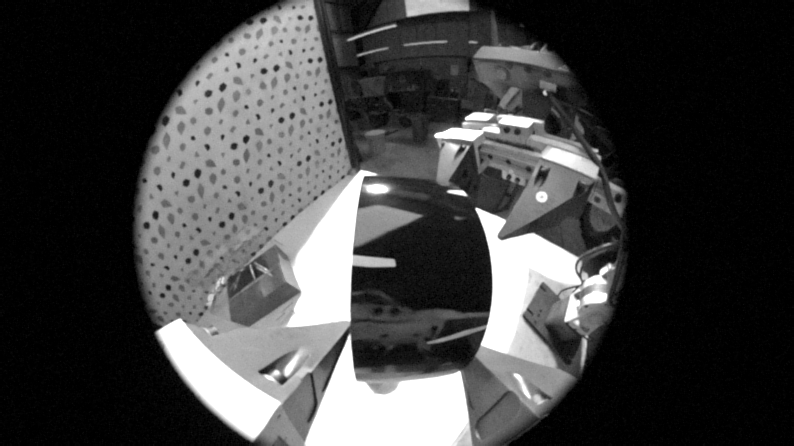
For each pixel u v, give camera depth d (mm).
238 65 204
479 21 470
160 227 199
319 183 653
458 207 60
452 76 3084
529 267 344
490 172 1409
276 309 376
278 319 357
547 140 75
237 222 418
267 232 532
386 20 2556
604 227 796
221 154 300
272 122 383
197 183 269
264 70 269
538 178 77
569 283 289
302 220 600
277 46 245
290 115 418
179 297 268
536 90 69
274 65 280
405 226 53
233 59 183
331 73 428
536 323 243
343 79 4069
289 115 415
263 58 242
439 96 3602
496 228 466
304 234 549
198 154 243
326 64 399
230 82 218
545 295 276
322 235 536
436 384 235
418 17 2174
